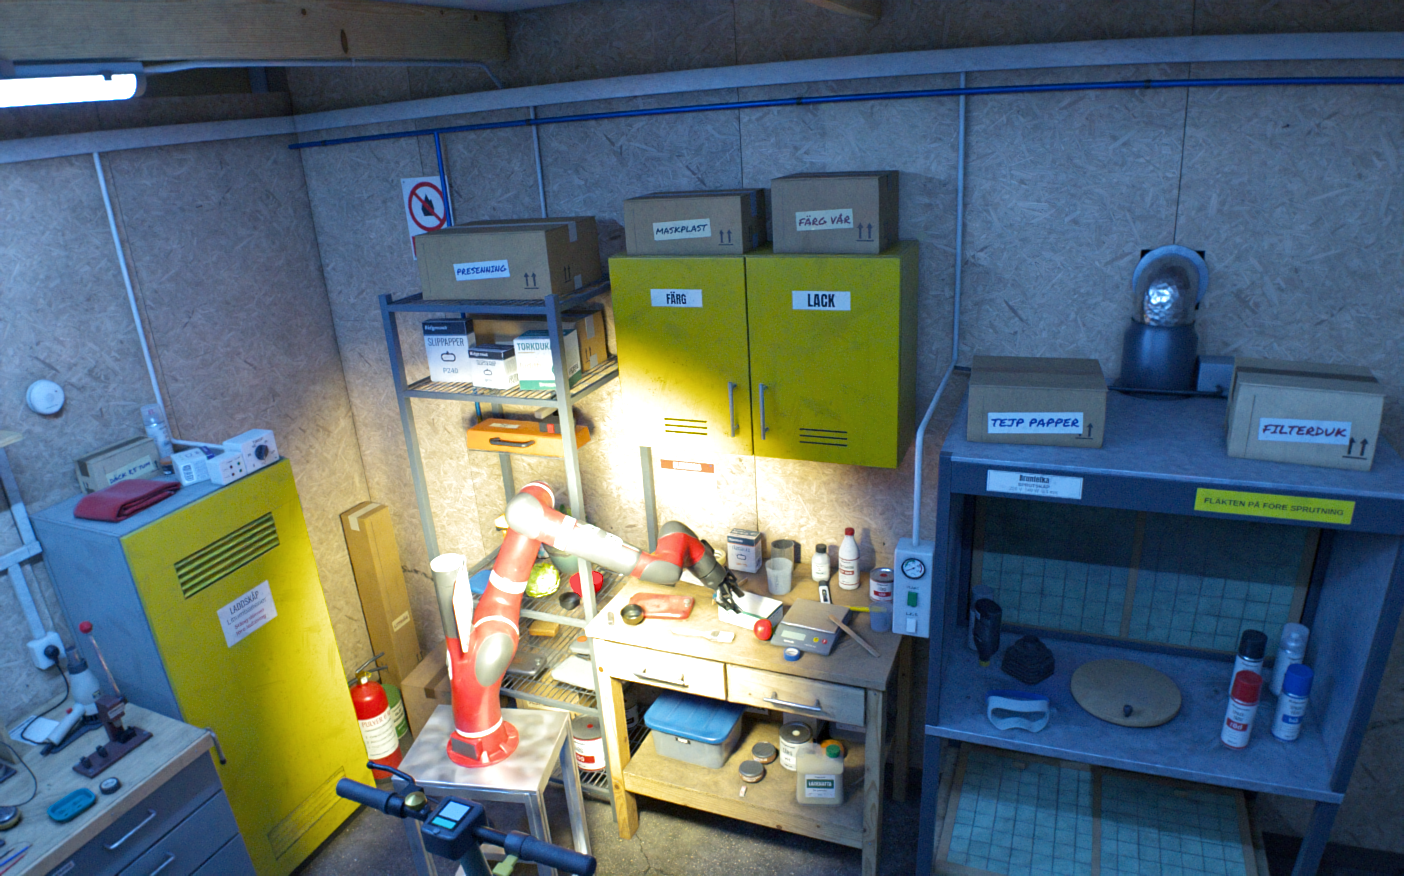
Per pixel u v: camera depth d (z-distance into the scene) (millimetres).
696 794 2865
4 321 2346
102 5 1575
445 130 2925
